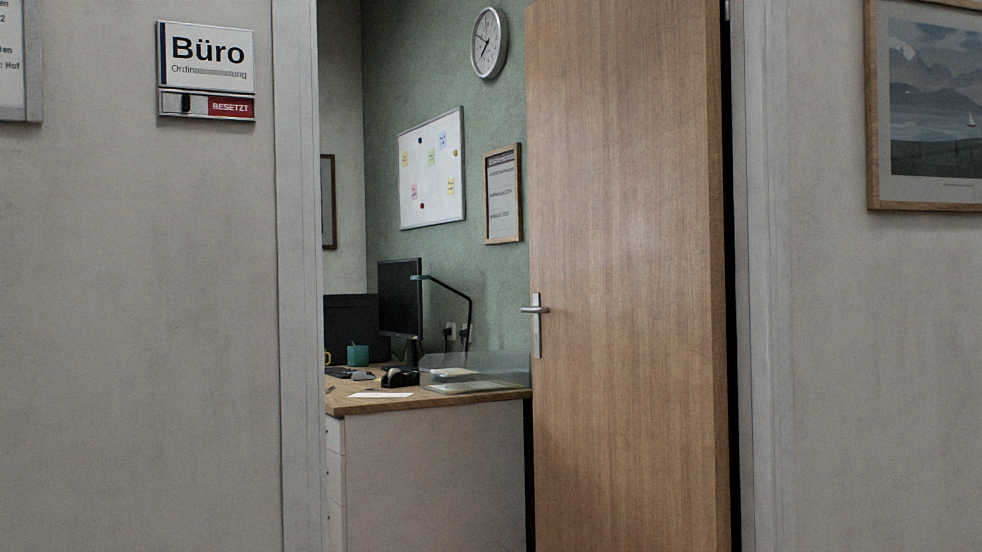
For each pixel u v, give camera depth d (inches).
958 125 87.30
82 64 52.18
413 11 170.11
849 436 80.64
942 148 86.21
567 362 107.14
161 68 53.80
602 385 99.02
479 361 146.34
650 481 89.97
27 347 50.73
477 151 145.47
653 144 88.15
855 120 81.41
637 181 91.13
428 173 163.64
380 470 116.35
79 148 52.05
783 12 77.18
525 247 131.13
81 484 51.92
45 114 51.27
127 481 53.04
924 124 85.07
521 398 125.64
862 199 81.73
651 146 88.50
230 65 55.65
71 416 51.71
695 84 81.30
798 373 77.88
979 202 88.64
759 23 76.17
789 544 76.85
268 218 56.99
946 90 86.54
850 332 80.85
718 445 79.88
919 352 85.02
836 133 80.30
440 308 160.93
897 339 83.65
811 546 78.34
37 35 50.72
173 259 54.34
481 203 144.47
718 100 80.21
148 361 53.63
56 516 51.32
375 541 115.95
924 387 85.28
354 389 131.59
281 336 57.05
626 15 92.57
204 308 55.13
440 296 160.82
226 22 55.93
